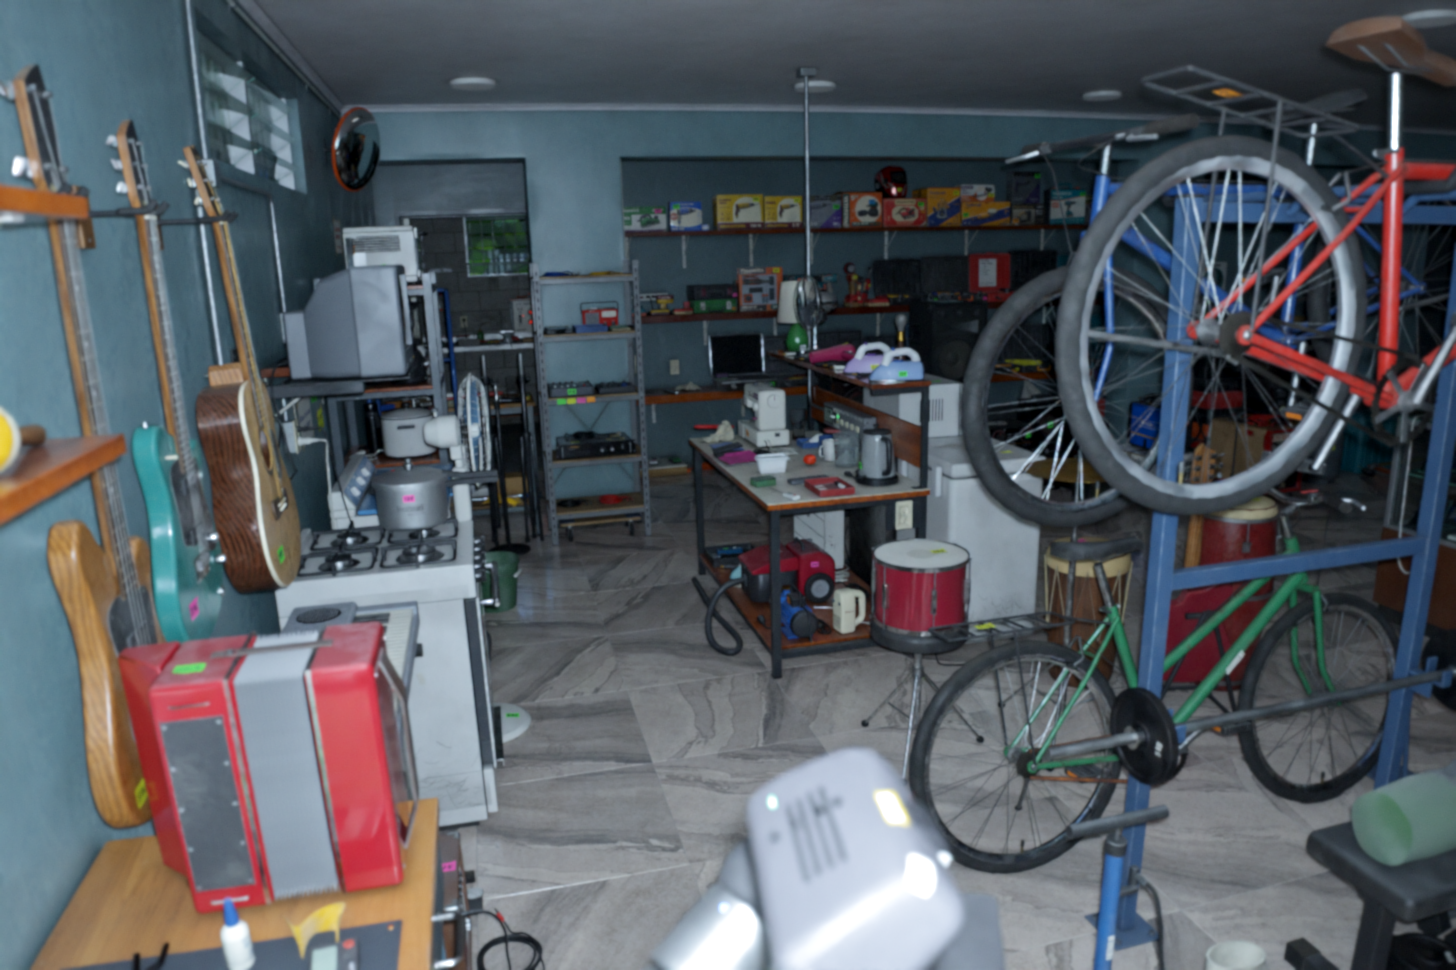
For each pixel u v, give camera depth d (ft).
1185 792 9.810
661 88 16.972
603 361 19.716
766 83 16.773
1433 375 5.617
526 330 31.871
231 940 3.970
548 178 18.611
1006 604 13.449
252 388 6.994
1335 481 22.266
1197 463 9.955
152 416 6.454
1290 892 8.168
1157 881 8.432
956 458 13.110
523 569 17.665
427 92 16.395
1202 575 7.127
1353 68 15.504
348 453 14.871
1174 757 6.669
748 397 16.192
